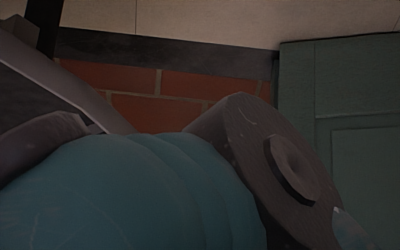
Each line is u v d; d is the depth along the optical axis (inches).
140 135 1.98
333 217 2.33
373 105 69.75
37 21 44.76
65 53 80.58
